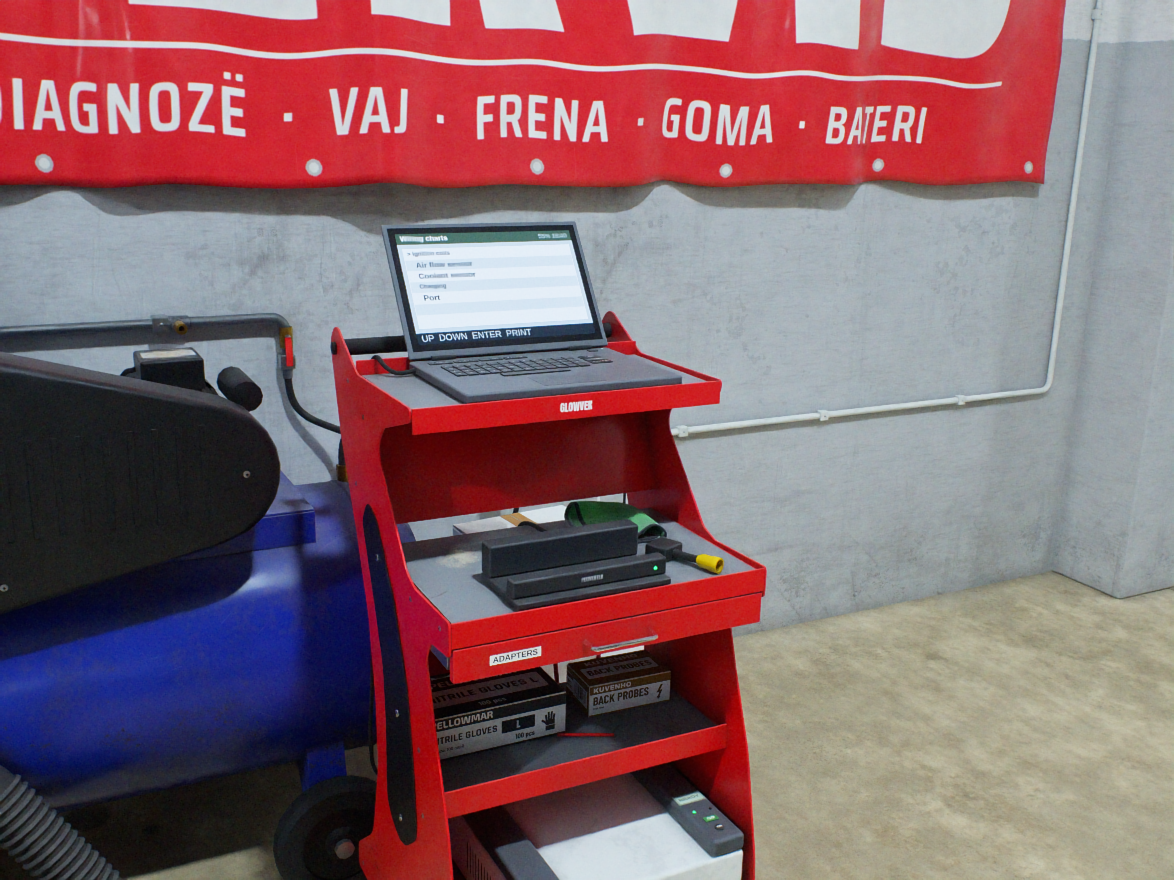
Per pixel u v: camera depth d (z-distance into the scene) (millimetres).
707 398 1762
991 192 3258
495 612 1552
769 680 2991
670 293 2871
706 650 1884
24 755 1838
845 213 3049
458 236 1909
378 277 2530
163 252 2320
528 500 1876
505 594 1579
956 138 3088
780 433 3135
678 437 2989
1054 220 3393
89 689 1862
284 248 2424
